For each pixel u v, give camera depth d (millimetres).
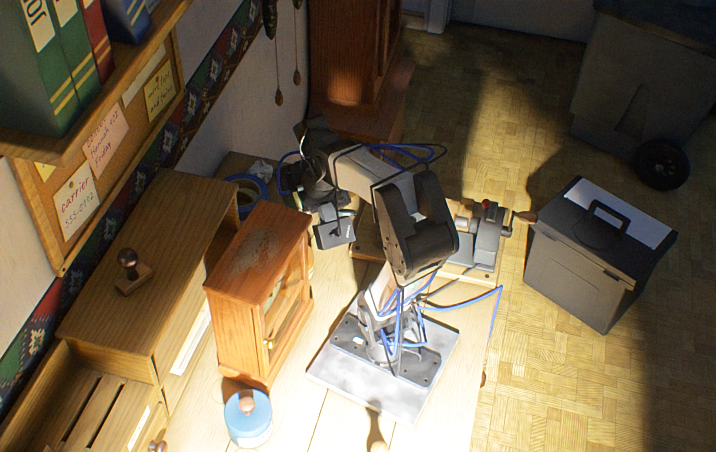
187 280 1229
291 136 2297
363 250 1547
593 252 2185
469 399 1344
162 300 1200
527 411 2170
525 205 2721
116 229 1308
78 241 1165
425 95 3128
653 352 2318
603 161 2890
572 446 2102
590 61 2710
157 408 1221
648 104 2665
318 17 2170
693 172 2864
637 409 2185
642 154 2743
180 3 933
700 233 2655
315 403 1329
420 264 1059
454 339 1413
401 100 2469
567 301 2378
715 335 2367
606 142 2900
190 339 1354
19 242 1037
